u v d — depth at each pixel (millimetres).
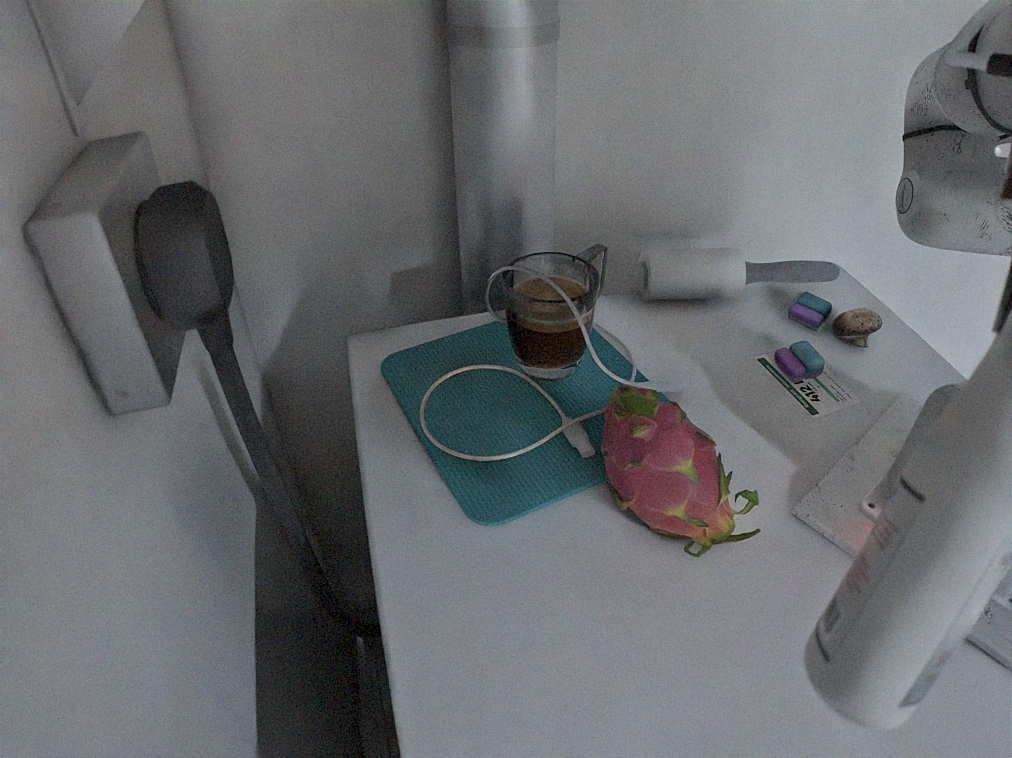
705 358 602
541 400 554
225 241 362
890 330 636
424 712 356
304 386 833
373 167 676
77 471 276
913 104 466
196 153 595
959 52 278
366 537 1051
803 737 337
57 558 243
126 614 296
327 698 795
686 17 648
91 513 282
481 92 552
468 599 415
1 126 241
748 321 647
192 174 572
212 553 463
